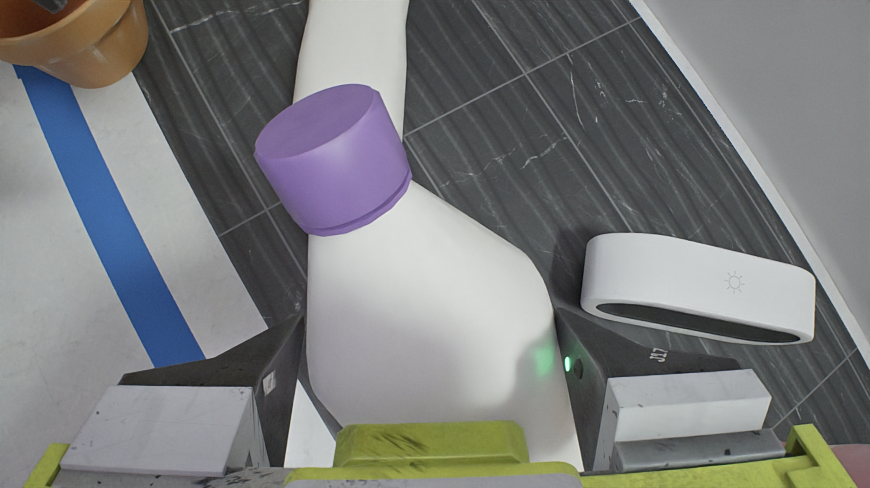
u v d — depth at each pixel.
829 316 0.524
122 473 0.119
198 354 0.448
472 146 0.513
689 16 0.535
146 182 0.472
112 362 0.438
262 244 0.471
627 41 0.559
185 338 0.449
